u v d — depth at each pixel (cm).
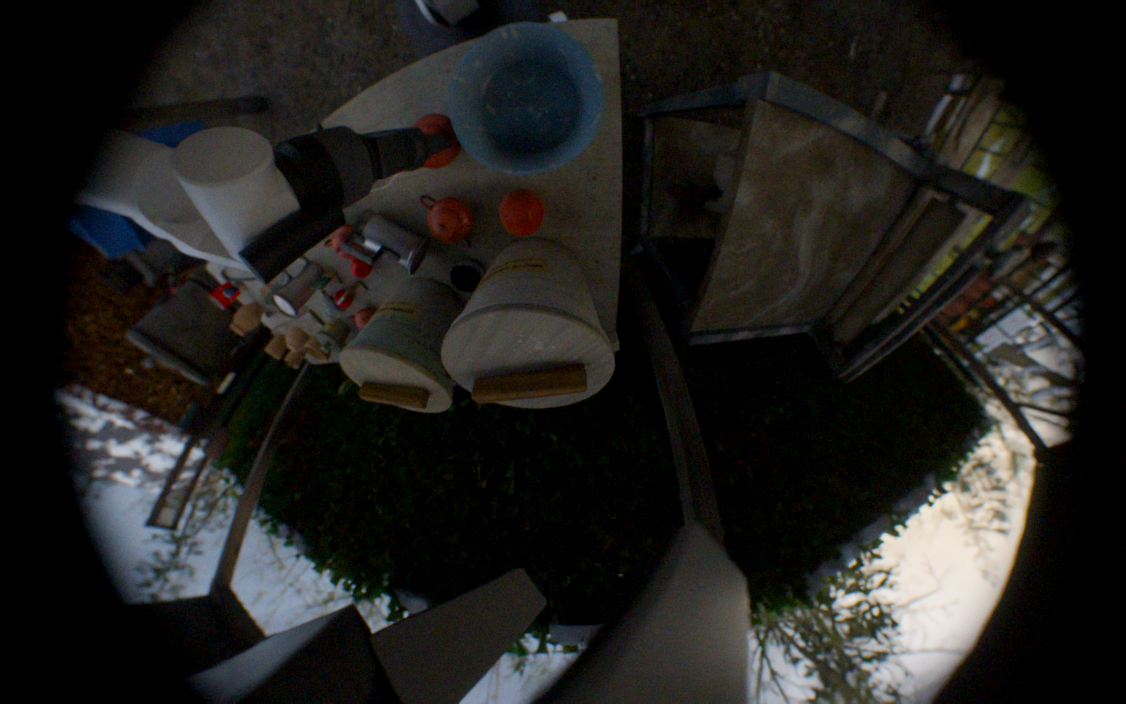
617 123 24.4
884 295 25.8
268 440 45.5
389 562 39.9
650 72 48.9
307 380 72.4
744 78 14.4
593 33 13.7
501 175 30.9
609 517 48.6
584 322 25.9
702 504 32.9
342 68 29.8
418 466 60.8
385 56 33.0
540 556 43.4
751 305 47.9
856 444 39.5
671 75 48.5
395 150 15.4
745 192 26.5
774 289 43.0
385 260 40.8
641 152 78.2
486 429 74.3
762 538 37.2
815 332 50.3
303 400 82.7
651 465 57.3
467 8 20.2
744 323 53.5
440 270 45.2
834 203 22.8
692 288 108.4
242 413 76.4
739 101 18.0
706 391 70.9
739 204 28.5
